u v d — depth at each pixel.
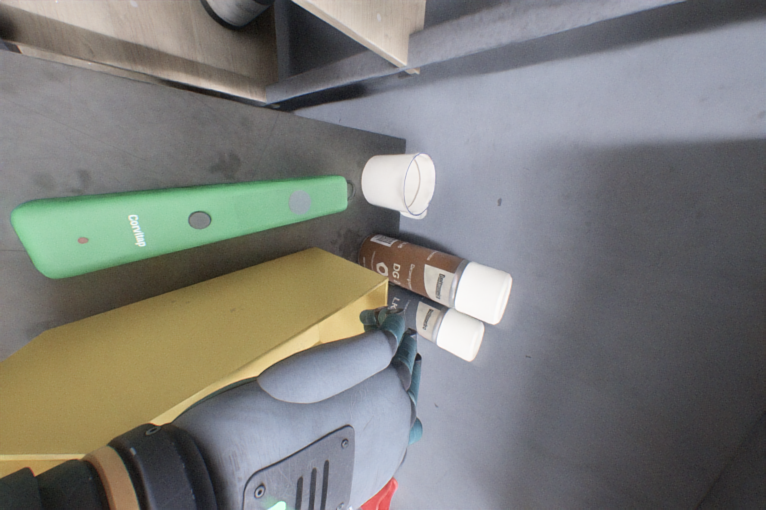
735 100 0.208
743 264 0.221
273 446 0.077
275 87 0.529
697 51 0.215
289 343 0.291
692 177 0.230
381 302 0.231
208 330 0.148
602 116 0.262
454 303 0.280
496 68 0.318
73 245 0.129
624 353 0.287
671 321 0.257
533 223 0.324
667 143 0.236
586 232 0.289
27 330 0.142
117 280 0.168
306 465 0.081
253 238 0.237
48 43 0.330
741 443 0.241
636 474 0.302
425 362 0.497
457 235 0.398
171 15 0.415
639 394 0.285
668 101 0.231
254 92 0.542
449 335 0.305
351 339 0.115
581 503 0.350
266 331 0.149
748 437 0.236
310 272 0.227
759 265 0.215
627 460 0.305
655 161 0.243
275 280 0.210
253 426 0.077
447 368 0.463
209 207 0.175
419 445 0.557
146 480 0.057
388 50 0.285
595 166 0.273
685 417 0.264
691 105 0.223
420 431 0.166
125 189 0.161
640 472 0.299
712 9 0.207
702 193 0.228
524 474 0.400
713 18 0.207
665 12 0.223
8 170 0.126
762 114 0.201
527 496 0.404
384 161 0.318
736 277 0.224
